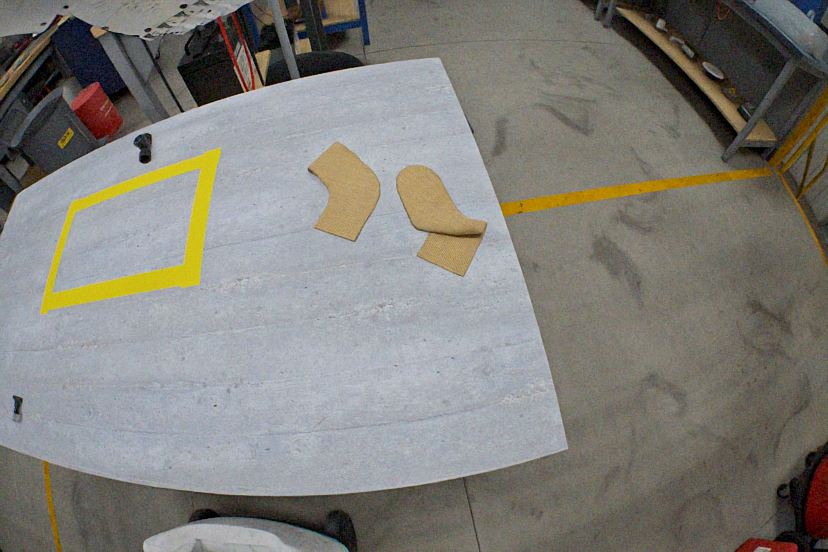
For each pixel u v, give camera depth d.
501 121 1.596
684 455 0.886
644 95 1.740
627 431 0.959
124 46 0.533
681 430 0.930
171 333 0.430
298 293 0.453
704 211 1.342
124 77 0.589
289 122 0.607
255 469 0.350
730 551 0.645
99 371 0.400
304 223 0.502
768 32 0.843
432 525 0.874
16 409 0.337
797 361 0.953
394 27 2.085
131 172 0.589
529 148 1.511
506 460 0.351
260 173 0.552
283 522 0.714
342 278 0.460
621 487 0.873
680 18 1.833
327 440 0.369
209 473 0.345
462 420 0.375
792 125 1.198
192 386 0.396
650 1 2.008
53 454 0.325
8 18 0.053
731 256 1.226
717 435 0.894
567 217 1.339
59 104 1.146
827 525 0.337
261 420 0.379
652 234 1.292
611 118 1.621
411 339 0.421
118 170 0.598
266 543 0.600
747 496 0.743
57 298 0.459
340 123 0.596
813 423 0.792
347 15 1.822
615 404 1.006
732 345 1.044
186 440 0.362
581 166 1.461
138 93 0.645
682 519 0.773
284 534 0.625
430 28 2.061
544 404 0.377
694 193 1.391
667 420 0.955
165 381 0.398
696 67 1.635
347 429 0.374
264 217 0.510
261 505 0.899
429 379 0.399
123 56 0.542
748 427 0.878
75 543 0.698
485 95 1.692
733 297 1.137
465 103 1.662
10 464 0.798
